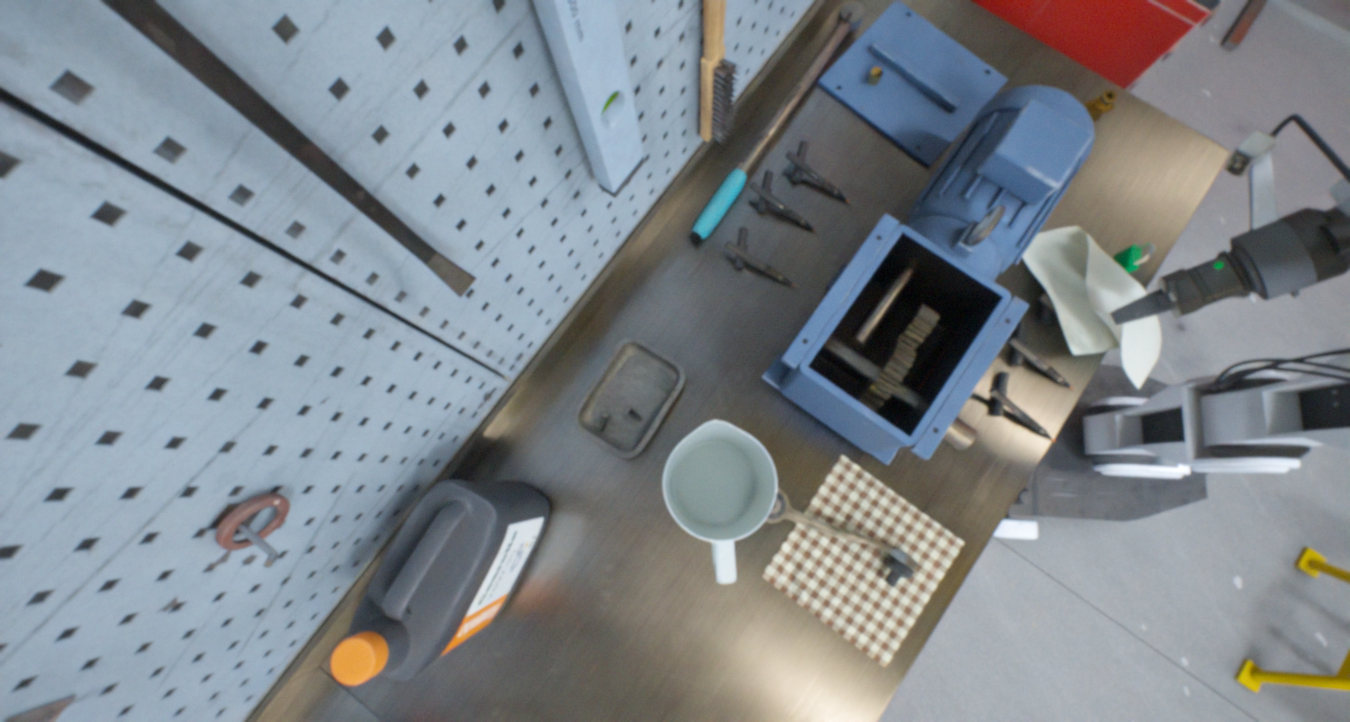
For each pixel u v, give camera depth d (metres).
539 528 0.753
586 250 0.663
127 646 0.404
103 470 0.302
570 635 0.770
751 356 0.834
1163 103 1.885
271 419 0.387
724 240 0.866
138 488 0.355
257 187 0.279
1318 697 1.563
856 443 0.780
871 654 0.759
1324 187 1.825
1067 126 0.646
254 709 0.709
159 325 0.280
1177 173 0.874
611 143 0.467
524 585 0.782
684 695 0.755
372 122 0.312
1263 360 0.930
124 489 0.321
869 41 0.914
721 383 0.828
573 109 0.425
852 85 0.900
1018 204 0.687
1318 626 1.595
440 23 0.311
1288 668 1.577
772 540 0.788
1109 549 1.640
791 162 0.887
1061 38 0.998
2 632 0.310
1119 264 0.832
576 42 0.356
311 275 0.341
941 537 0.784
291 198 0.299
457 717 0.754
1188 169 0.875
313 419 0.426
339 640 0.770
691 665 0.761
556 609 0.776
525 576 0.784
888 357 0.699
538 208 0.515
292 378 0.381
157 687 0.466
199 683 0.518
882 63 0.906
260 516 0.443
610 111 0.456
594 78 0.395
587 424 0.812
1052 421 0.811
